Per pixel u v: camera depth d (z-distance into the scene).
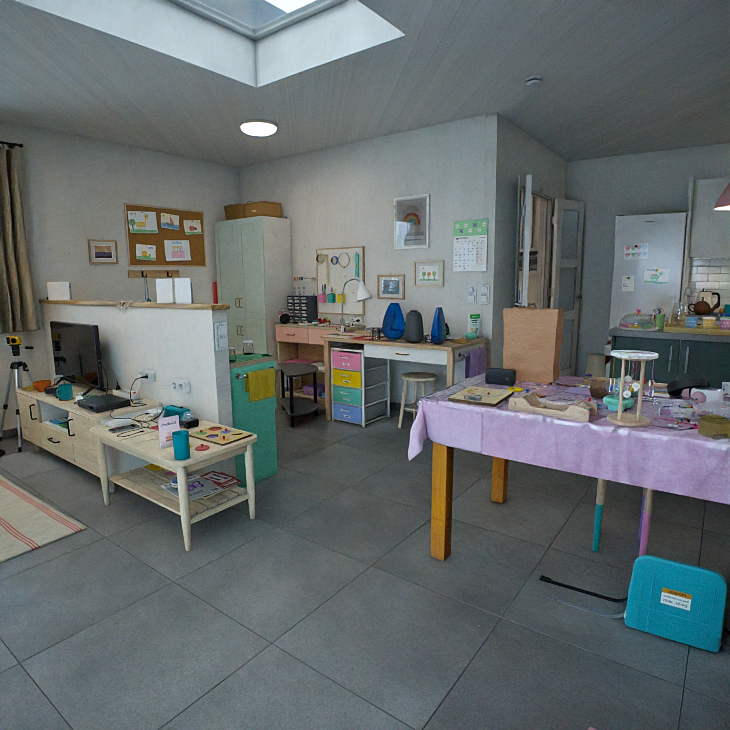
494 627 1.772
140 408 2.990
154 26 2.649
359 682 1.529
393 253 4.562
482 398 2.033
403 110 3.763
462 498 2.839
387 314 4.050
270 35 3.124
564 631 1.736
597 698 1.440
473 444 1.986
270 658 1.633
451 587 2.012
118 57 2.740
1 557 2.207
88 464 2.942
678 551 2.225
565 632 1.731
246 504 2.791
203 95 3.378
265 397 3.007
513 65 2.940
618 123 4.045
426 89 3.335
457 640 1.708
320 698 1.468
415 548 2.315
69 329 3.461
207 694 1.481
